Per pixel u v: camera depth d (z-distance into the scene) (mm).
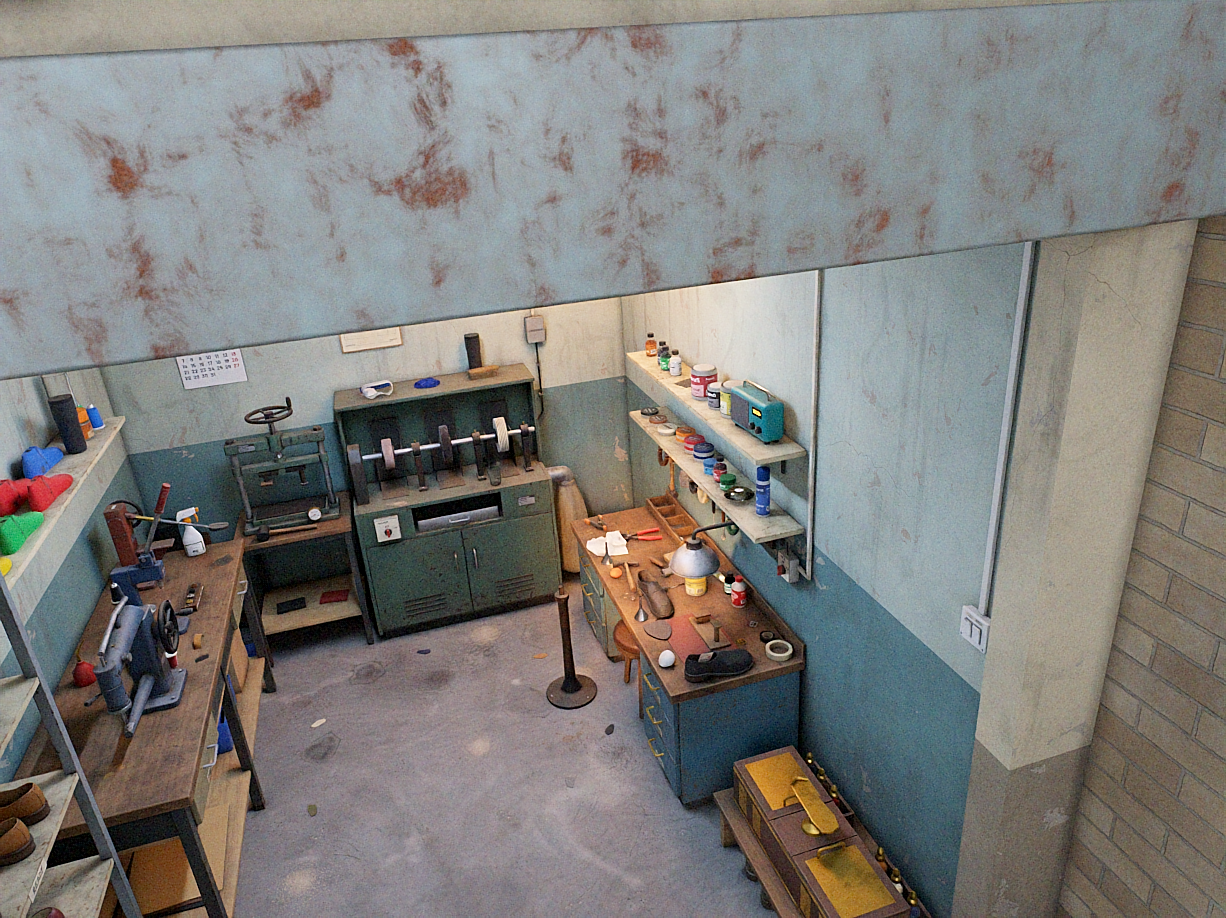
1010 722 1955
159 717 2819
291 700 4193
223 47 789
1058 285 1595
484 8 1080
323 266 881
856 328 2504
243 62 795
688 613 3588
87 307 830
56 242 802
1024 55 1033
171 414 4288
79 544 3465
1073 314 1573
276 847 3356
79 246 809
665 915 2966
